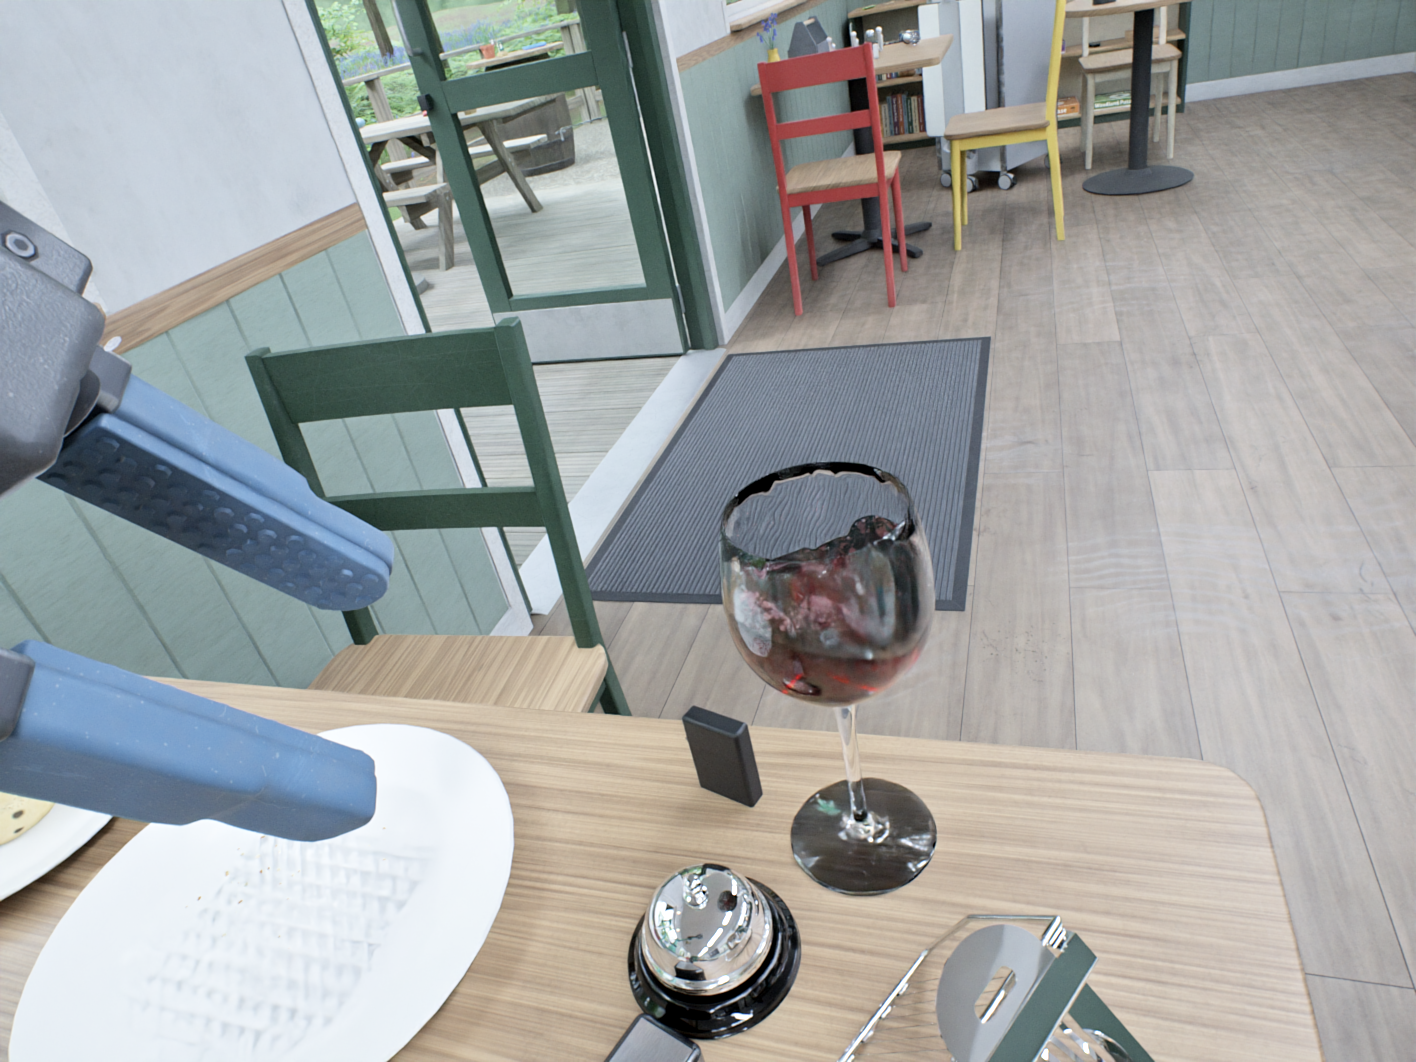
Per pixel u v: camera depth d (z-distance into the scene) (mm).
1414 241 2852
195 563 1203
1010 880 439
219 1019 452
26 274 100
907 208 4349
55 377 98
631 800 532
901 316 3160
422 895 494
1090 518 1943
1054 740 1455
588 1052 409
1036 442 2256
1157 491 1977
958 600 1796
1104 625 1656
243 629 1279
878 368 2813
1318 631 1536
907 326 3071
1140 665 1554
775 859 477
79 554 1055
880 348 2942
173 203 1175
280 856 539
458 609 1757
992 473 2174
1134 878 427
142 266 1134
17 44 991
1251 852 425
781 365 2983
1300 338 2447
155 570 1148
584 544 2262
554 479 1060
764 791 518
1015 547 1909
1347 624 1536
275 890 517
